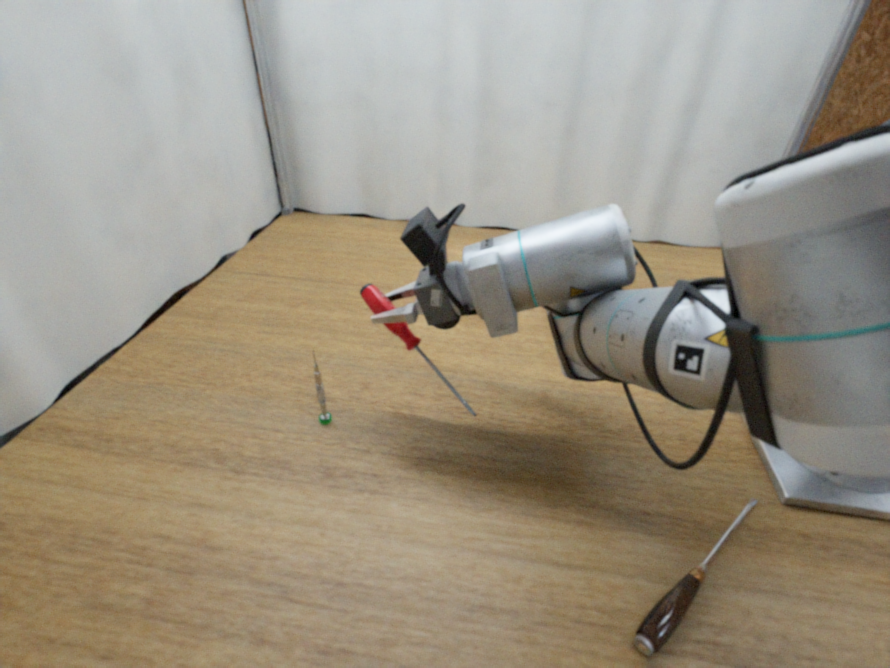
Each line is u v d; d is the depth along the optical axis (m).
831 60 0.976
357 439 0.699
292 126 1.282
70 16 0.716
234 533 0.574
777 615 0.512
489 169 1.260
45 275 0.723
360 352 0.867
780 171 0.255
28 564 0.538
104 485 0.625
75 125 0.743
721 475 0.661
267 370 0.821
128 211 0.868
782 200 0.251
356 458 0.671
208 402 0.754
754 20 0.982
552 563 0.553
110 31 0.775
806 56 1.011
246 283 1.060
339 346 0.881
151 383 0.787
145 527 0.578
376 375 0.817
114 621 0.492
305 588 0.524
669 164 1.172
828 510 0.616
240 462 0.661
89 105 0.764
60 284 0.748
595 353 0.517
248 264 1.133
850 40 1.543
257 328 0.921
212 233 1.112
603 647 0.483
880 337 0.242
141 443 0.684
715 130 1.111
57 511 0.593
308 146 1.296
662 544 0.576
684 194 1.214
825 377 0.260
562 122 1.154
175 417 0.727
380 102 1.197
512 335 0.922
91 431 0.700
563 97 1.122
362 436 0.704
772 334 0.278
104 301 0.826
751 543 0.579
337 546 0.564
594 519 0.601
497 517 0.600
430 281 0.587
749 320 0.294
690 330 0.364
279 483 0.634
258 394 0.772
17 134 0.654
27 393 0.704
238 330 0.914
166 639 0.480
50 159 0.702
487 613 0.507
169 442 0.687
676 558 0.562
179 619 0.495
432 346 0.887
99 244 0.805
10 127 0.644
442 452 0.683
